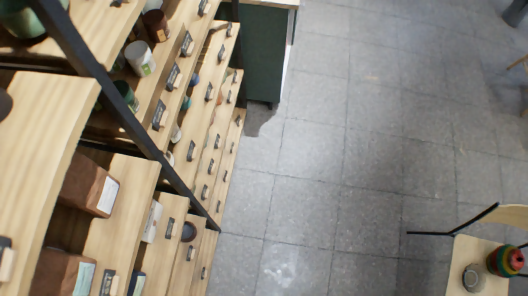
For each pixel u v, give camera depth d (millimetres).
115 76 734
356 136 2015
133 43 686
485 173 1904
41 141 358
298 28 2405
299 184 1882
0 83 399
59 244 591
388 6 2550
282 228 1773
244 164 1933
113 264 593
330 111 2091
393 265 1675
